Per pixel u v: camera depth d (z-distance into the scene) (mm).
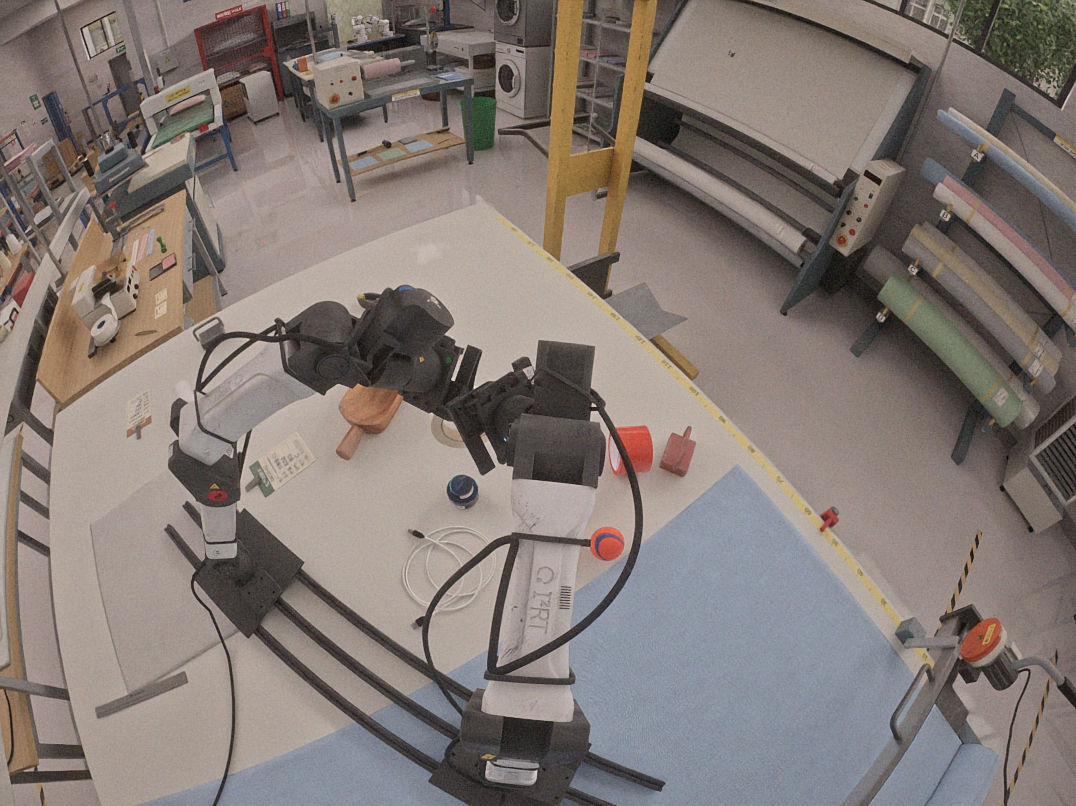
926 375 2291
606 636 712
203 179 3700
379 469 891
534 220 2954
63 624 567
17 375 965
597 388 1033
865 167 1660
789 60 1936
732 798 515
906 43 1416
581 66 3868
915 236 1812
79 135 5680
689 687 651
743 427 2000
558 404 402
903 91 1494
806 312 2544
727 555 800
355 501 846
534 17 3318
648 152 2831
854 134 1795
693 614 733
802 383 2181
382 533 811
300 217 3016
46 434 1115
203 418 398
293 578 741
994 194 1454
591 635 713
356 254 1323
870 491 1790
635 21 1108
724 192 2498
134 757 447
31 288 1107
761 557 795
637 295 2073
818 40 1757
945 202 1492
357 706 614
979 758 391
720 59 2256
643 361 1088
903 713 554
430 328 443
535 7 3229
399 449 921
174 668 588
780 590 752
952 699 542
